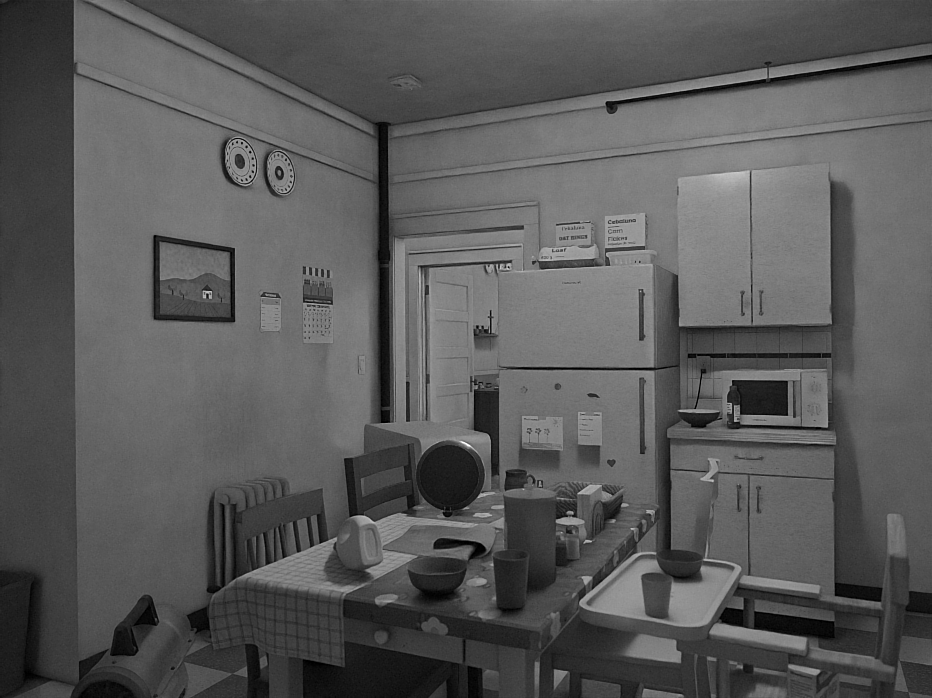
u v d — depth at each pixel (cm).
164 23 320.3
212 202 349.7
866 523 365.0
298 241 408.1
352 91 413.9
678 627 138.1
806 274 346.5
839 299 370.0
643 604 154.4
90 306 290.0
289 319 400.6
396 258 482.4
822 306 343.6
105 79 294.4
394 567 181.1
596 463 341.5
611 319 338.3
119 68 302.7
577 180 428.1
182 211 332.9
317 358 423.0
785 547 325.9
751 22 328.2
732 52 362.0
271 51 356.7
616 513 237.9
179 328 330.9
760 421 345.9
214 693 278.2
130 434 306.6
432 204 468.8
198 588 339.7
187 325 335.2
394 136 477.6
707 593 160.8
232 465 360.5
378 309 482.6
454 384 709.8
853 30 336.7
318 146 425.2
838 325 370.2
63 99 286.4
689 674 196.5
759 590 167.1
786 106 380.2
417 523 226.2
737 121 390.5
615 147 418.5
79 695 223.9
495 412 746.9
